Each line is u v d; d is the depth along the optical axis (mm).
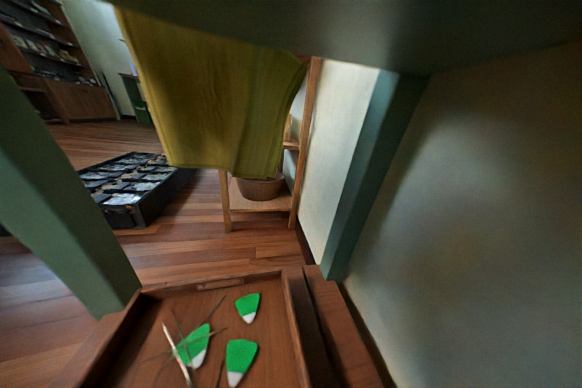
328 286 419
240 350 256
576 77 149
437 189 236
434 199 240
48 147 214
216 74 266
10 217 213
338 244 365
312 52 173
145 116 3773
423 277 256
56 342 485
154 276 656
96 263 270
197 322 288
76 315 537
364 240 387
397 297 301
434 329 244
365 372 290
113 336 244
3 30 2293
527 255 166
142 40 234
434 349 246
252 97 272
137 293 291
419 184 260
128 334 269
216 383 232
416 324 269
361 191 300
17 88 194
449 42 130
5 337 495
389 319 320
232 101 287
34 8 2678
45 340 489
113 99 3700
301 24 122
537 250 162
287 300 310
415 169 267
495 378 192
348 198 325
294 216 949
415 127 268
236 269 715
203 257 753
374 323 359
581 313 147
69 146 1865
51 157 216
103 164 1206
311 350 306
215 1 111
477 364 204
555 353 158
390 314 317
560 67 155
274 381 238
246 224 993
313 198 719
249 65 259
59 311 545
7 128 186
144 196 883
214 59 256
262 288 350
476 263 199
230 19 130
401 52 152
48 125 2531
